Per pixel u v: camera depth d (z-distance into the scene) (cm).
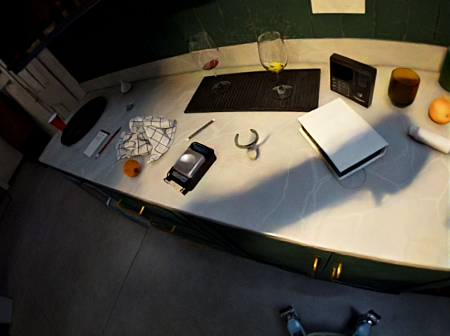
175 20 70.0
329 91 57.0
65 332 140.6
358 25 48.7
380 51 51.3
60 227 215.6
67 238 201.2
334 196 42.0
